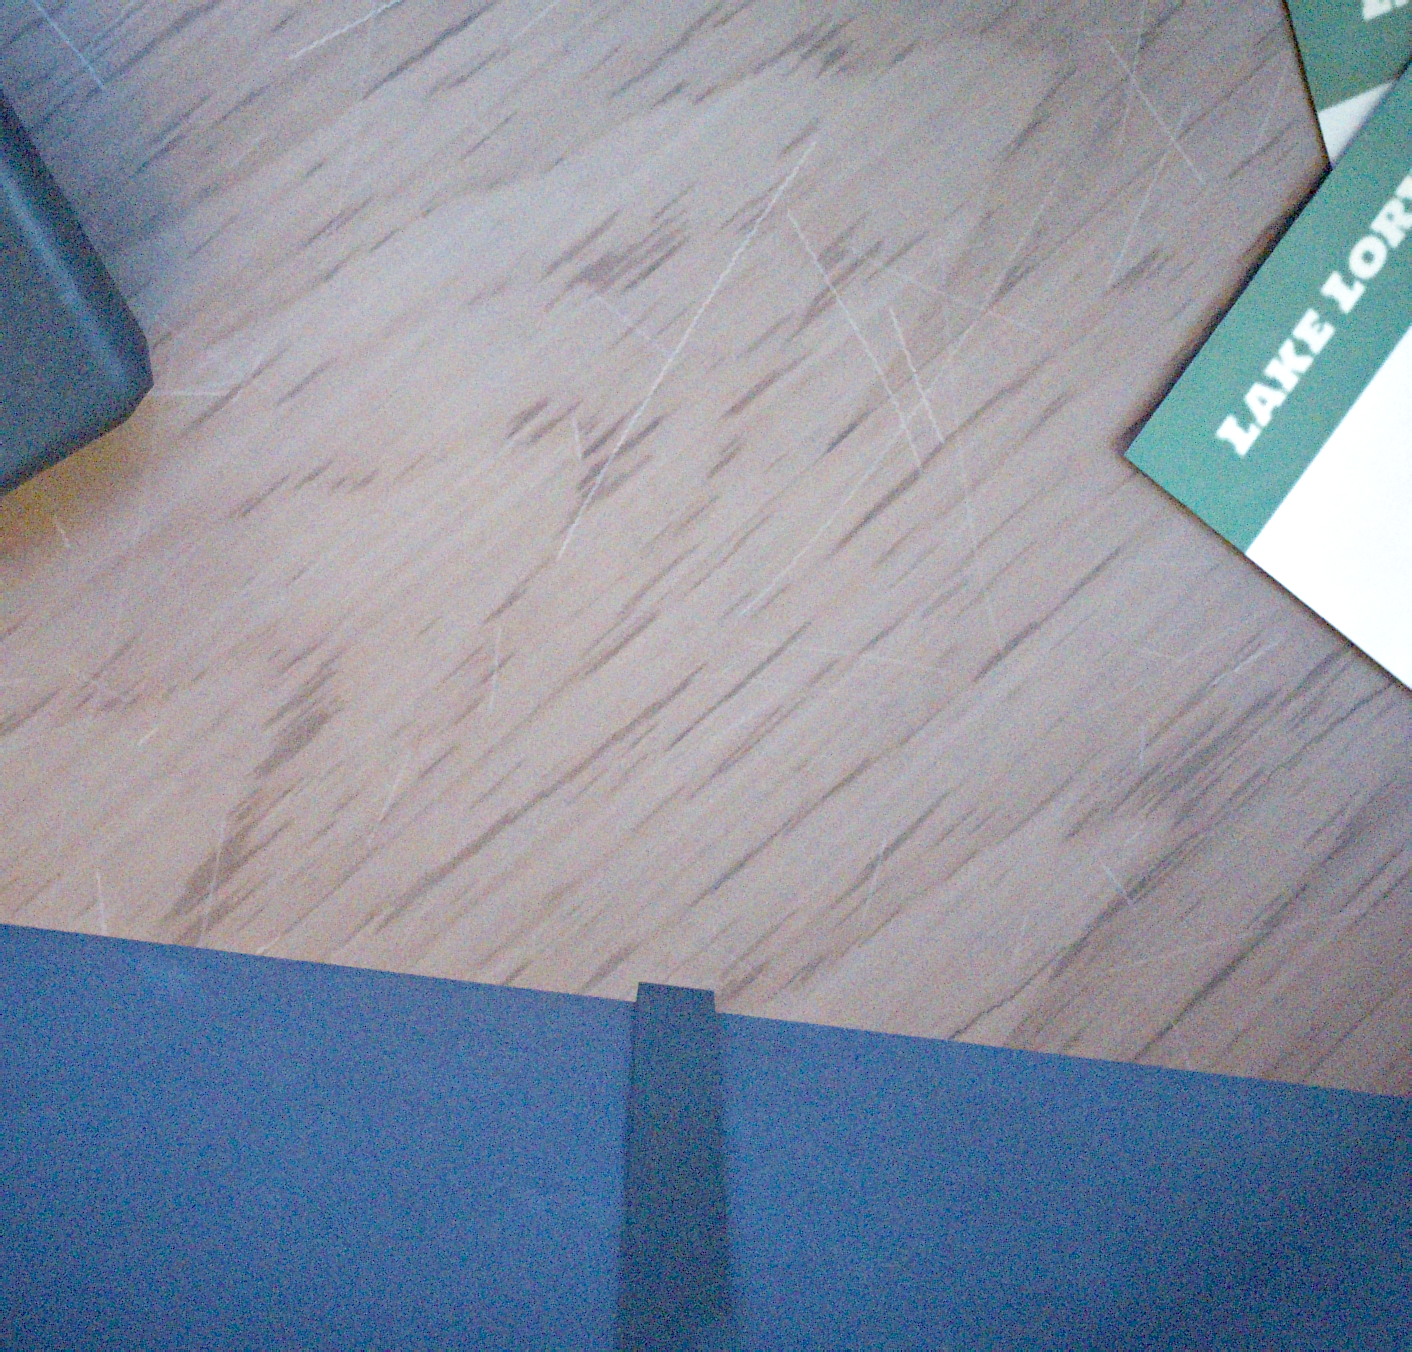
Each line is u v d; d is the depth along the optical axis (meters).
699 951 0.335
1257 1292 0.119
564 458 0.320
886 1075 0.145
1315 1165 0.138
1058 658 0.342
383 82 0.307
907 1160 0.131
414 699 0.320
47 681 0.308
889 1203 0.125
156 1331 0.102
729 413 0.325
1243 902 0.355
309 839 0.320
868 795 0.338
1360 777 0.357
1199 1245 0.124
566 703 0.325
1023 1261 0.120
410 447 0.315
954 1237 0.122
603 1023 0.148
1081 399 0.337
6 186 0.271
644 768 0.329
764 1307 0.111
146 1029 0.138
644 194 0.317
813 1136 0.133
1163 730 0.348
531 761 0.325
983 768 0.342
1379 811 0.358
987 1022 0.348
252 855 0.318
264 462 0.311
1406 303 0.344
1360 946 0.361
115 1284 0.106
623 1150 0.128
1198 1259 0.122
